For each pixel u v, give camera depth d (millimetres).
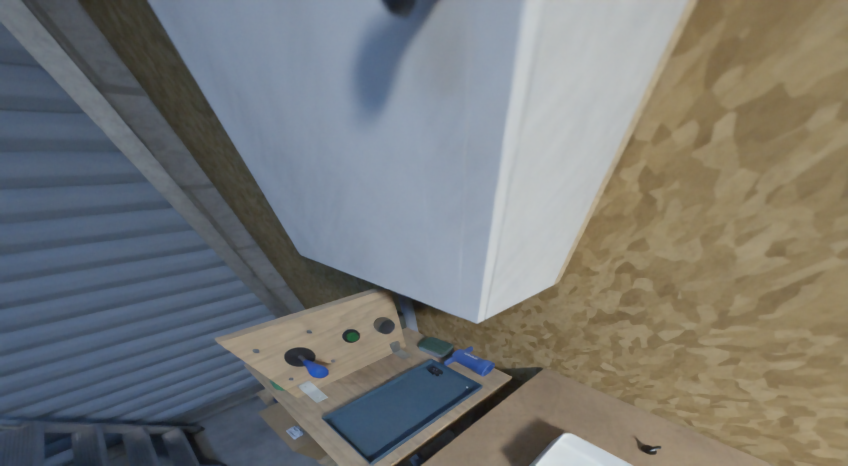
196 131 618
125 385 1018
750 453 310
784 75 134
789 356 218
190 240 852
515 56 93
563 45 101
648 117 172
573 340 354
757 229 178
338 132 170
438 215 168
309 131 186
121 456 1194
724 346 243
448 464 297
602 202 221
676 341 268
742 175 165
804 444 263
